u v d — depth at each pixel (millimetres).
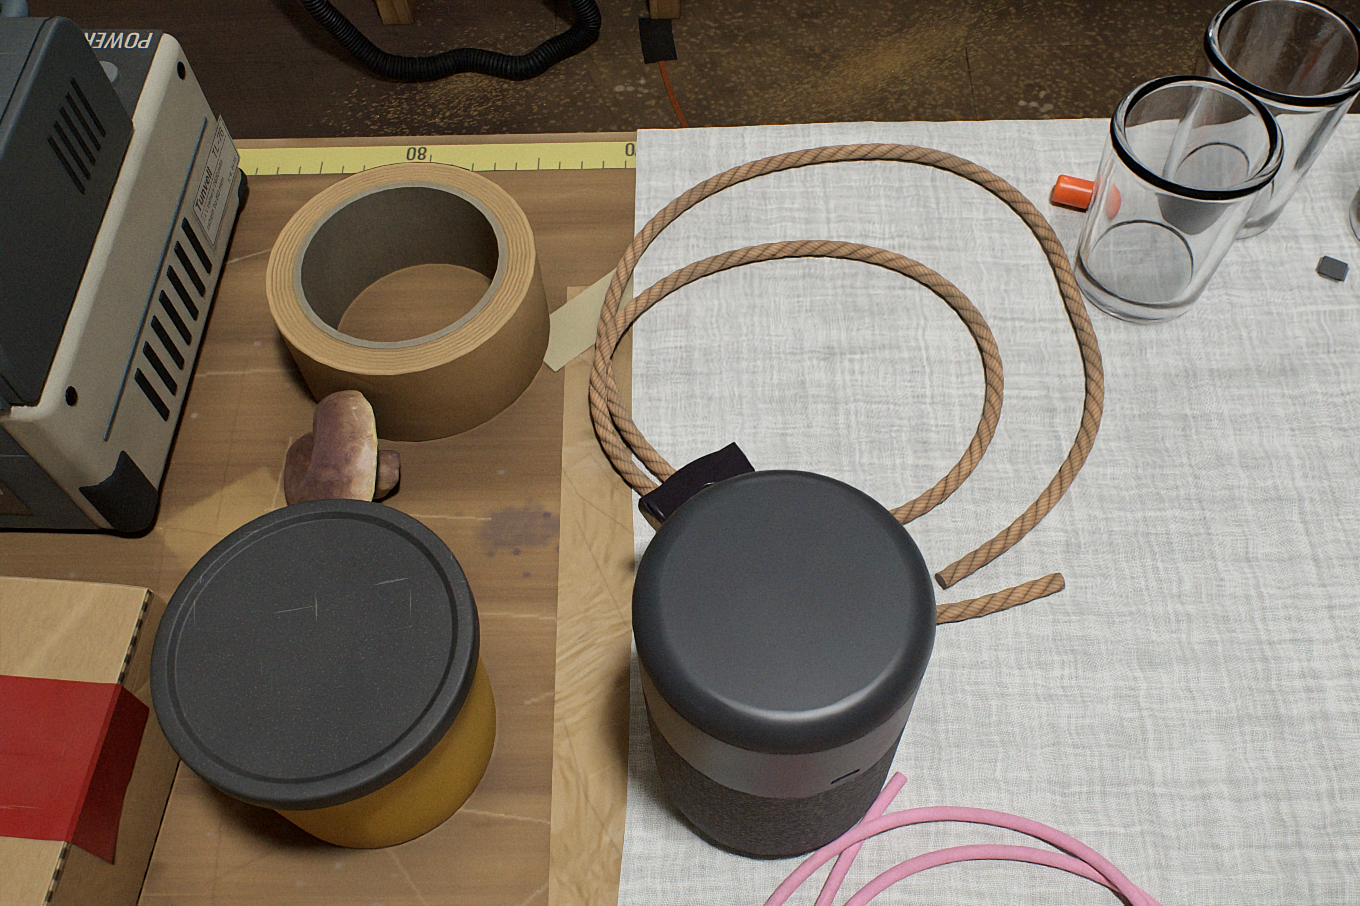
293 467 469
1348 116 572
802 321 524
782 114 1767
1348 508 473
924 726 436
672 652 318
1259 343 512
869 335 520
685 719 318
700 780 357
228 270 549
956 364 511
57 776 377
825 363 513
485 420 504
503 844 421
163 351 486
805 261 540
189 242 507
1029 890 407
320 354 466
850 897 408
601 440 492
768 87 1795
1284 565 462
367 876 417
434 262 546
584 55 1839
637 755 433
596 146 579
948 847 415
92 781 379
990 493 481
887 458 490
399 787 373
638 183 566
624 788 429
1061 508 477
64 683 392
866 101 1775
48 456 429
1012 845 411
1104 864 402
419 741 352
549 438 501
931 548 470
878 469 487
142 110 472
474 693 392
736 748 315
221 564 383
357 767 349
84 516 470
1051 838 410
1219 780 423
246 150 584
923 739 433
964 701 440
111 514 463
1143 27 1834
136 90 475
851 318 524
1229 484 480
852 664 315
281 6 1911
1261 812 418
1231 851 412
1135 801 421
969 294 529
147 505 473
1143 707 437
